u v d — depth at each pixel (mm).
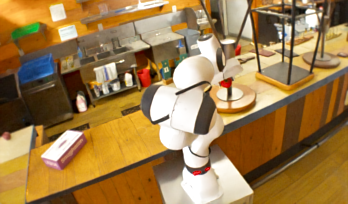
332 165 2099
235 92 1506
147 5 3877
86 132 1440
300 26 3439
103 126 1471
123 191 1593
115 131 1406
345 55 1817
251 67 1889
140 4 3807
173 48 4039
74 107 4052
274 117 1914
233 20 5922
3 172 1190
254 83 1653
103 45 4023
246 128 1808
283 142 2142
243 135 1827
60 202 1388
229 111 1375
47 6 3401
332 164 2110
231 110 1370
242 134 1817
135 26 4147
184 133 697
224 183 1101
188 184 1105
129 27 4110
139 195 1672
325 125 2422
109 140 1337
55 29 3604
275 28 4779
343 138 2375
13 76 3176
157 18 4252
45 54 3685
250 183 2155
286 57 1969
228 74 1150
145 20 4176
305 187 1969
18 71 3088
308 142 2380
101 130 1436
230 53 1329
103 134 1396
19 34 3044
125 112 3626
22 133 1538
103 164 1169
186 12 4401
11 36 3316
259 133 1911
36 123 3413
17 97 3121
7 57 3423
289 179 2094
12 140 1476
